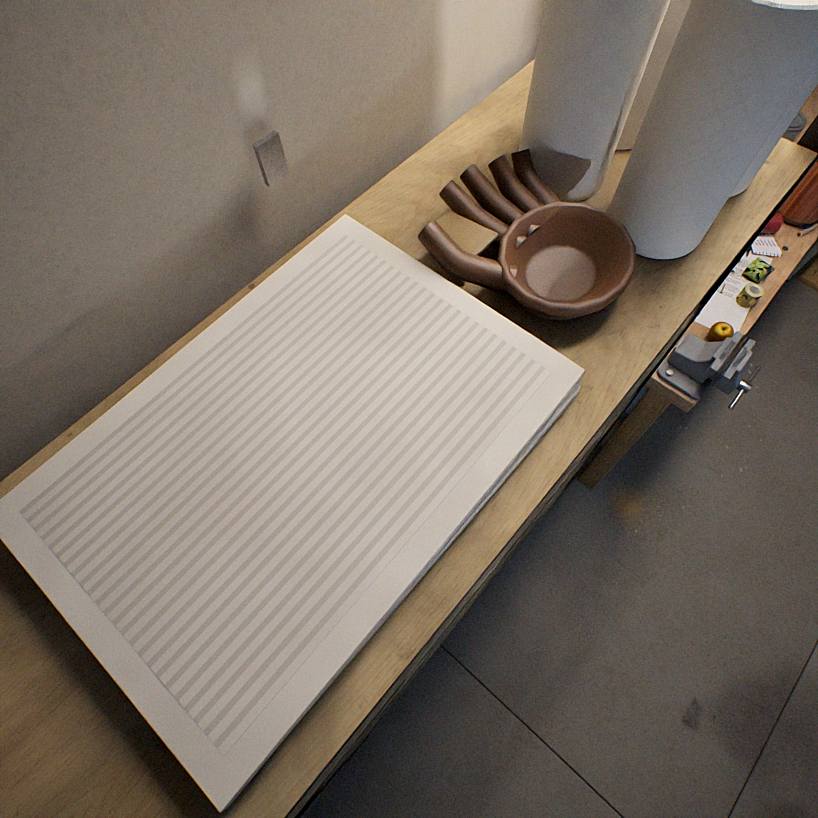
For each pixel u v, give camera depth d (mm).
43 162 428
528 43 856
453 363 557
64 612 455
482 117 788
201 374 557
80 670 469
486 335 572
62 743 445
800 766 1775
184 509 493
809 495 2179
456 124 782
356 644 440
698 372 1359
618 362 598
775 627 1962
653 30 530
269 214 652
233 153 559
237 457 515
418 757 1803
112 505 496
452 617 802
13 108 393
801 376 2424
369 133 701
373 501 494
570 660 1927
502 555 841
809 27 424
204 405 541
